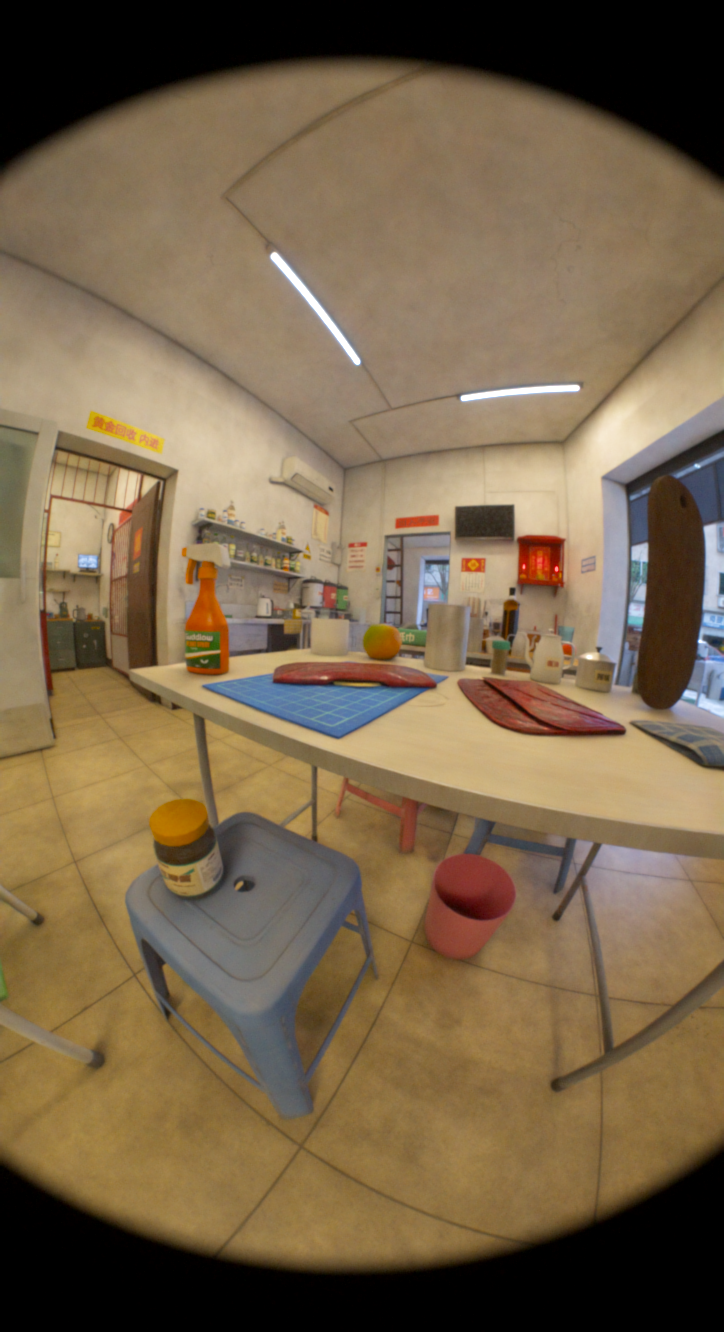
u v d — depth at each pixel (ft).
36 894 1.389
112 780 3.485
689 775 0.447
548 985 1.198
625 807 0.390
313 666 1.489
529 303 3.037
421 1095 0.637
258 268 2.777
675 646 0.981
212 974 0.601
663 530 0.858
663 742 0.650
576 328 3.219
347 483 12.537
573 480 7.484
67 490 9.044
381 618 12.698
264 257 2.542
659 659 0.970
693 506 0.868
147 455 5.008
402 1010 1.202
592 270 1.773
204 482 6.587
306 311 4.028
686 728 0.703
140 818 2.870
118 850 2.277
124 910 1.636
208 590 1.370
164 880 0.876
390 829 3.306
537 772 0.562
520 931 1.736
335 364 5.859
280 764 4.830
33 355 2.071
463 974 1.437
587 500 6.924
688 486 5.899
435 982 1.399
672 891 1.609
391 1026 1.091
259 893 0.994
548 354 4.249
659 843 0.312
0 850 1.594
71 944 1.145
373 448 10.493
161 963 1.040
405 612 20.371
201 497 6.637
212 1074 0.666
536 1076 0.607
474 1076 0.703
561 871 2.069
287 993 0.600
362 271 2.983
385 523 11.883
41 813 2.354
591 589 7.215
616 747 0.661
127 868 2.091
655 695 1.006
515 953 1.537
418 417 8.119
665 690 1.017
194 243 1.933
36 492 3.014
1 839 1.722
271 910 0.916
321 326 4.502
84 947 1.174
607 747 0.666
